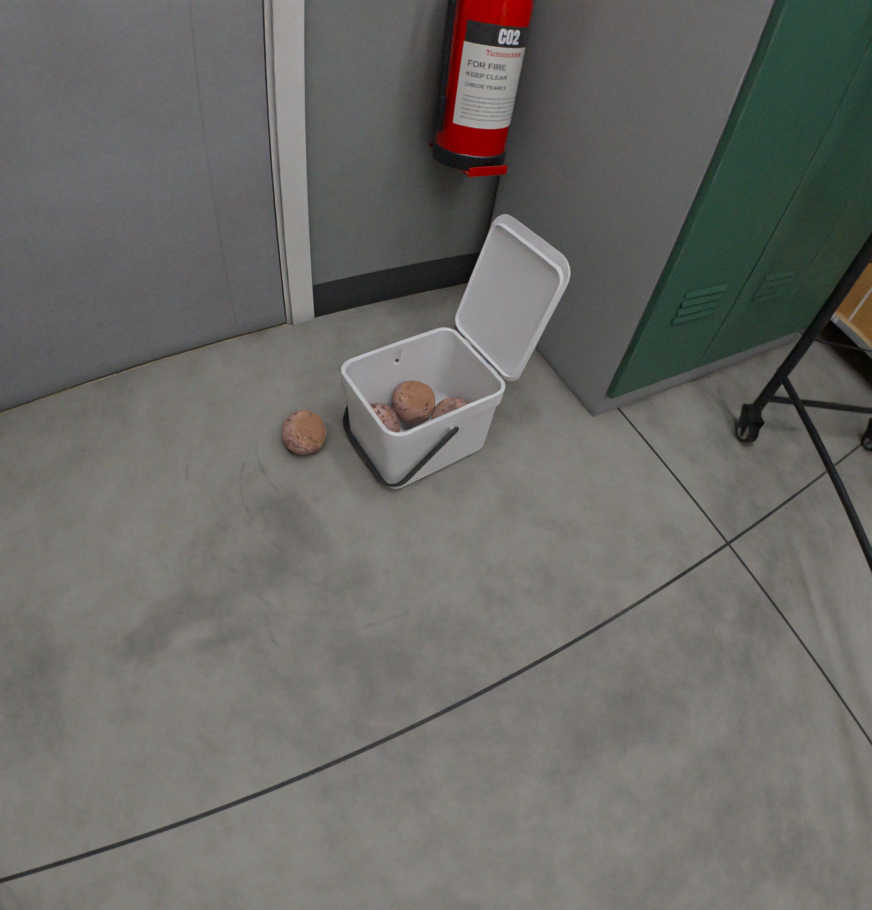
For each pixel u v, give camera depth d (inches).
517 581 36.49
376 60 33.68
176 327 43.07
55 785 23.36
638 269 36.41
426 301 54.18
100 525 34.23
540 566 37.42
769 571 39.34
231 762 26.60
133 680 28.33
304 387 44.84
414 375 42.53
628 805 27.72
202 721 27.73
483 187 47.94
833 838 26.31
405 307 53.14
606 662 33.49
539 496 41.13
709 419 49.25
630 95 30.72
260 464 39.52
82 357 39.76
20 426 38.12
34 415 39.04
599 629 34.93
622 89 31.05
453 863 24.89
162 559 33.60
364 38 31.91
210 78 29.14
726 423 49.28
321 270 46.68
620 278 38.36
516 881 24.53
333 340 48.86
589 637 34.49
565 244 42.51
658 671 33.40
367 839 25.18
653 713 31.54
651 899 24.13
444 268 53.91
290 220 40.66
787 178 31.46
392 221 46.28
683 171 29.75
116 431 39.38
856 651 35.41
